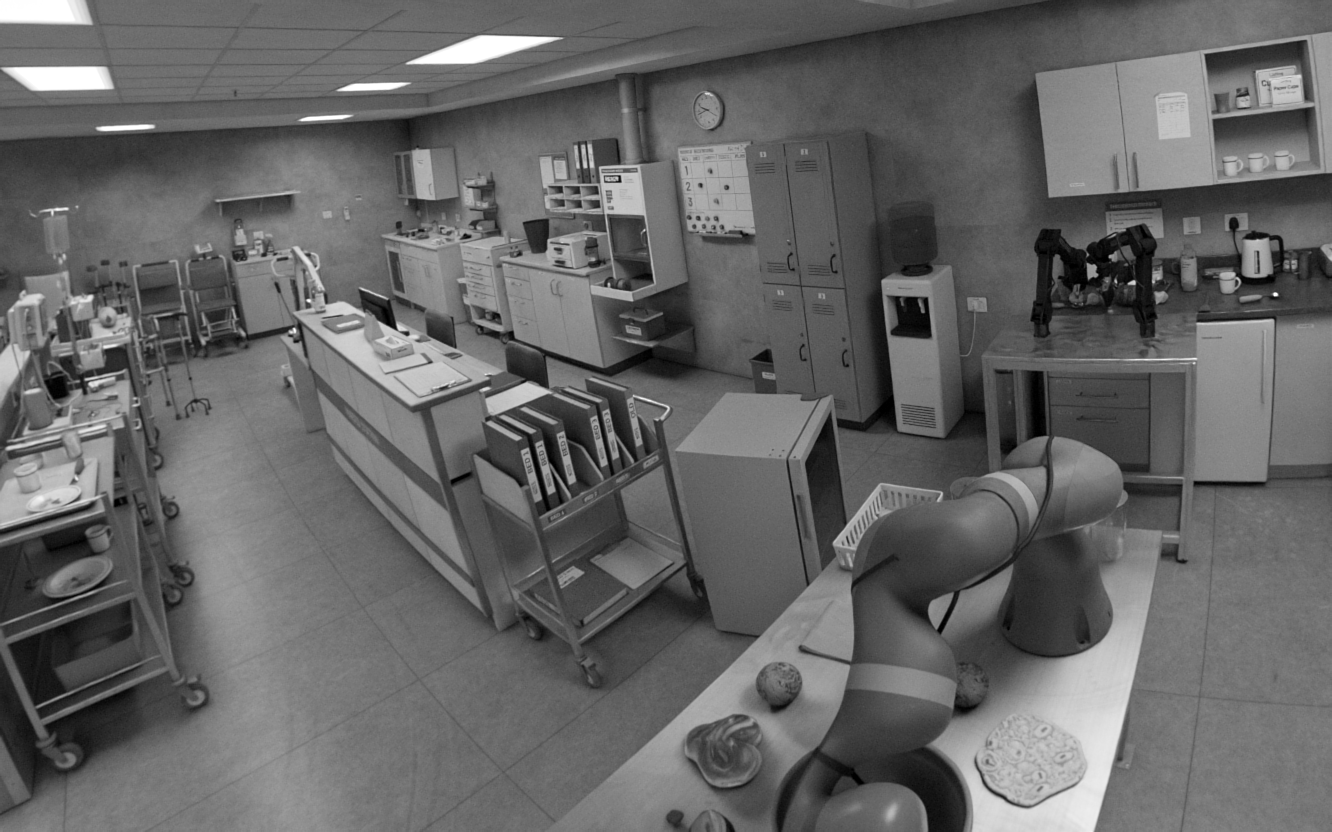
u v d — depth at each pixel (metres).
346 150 6.745
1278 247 2.657
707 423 2.103
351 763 1.023
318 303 2.817
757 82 4.324
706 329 4.619
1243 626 1.437
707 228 4.565
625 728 1.363
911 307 3.436
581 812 0.588
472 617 1.818
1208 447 2.272
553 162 5.605
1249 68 2.738
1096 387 2.589
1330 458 2.003
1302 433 2.084
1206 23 2.866
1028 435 2.994
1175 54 2.673
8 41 1.371
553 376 4.556
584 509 1.767
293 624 1.542
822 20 3.107
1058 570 0.940
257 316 5.090
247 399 3.595
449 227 6.896
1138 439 2.470
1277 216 2.667
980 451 3.030
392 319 2.883
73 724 0.776
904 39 3.749
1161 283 2.766
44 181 3.639
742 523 1.844
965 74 3.551
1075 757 0.644
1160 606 1.655
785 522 1.811
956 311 3.570
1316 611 1.377
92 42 1.683
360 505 2.501
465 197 6.643
